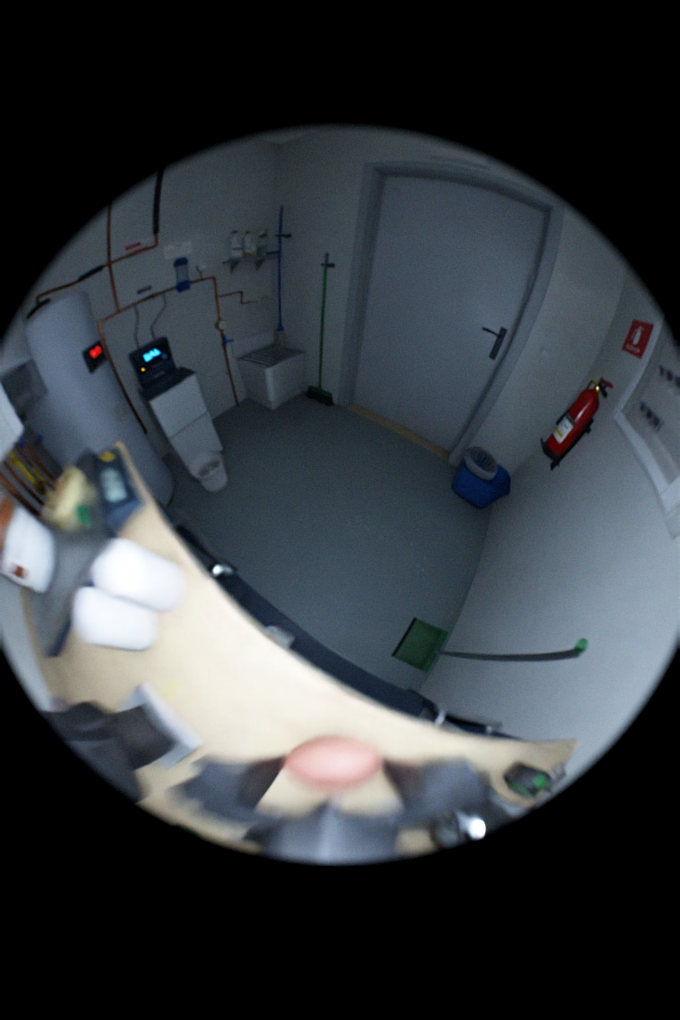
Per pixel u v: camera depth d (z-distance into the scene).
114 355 0.609
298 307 1.286
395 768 0.057
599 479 0.370
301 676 0.144
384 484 1.384
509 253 0.355
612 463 0.307
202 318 0.985
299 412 1.746
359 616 0.931
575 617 0.268
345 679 0.618
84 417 0.409
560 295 0.314
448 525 1.249
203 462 1.196
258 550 1.073
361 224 0.563
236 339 1.351
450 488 1.418
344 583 1.020
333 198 0.418
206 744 0.078
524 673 0.312
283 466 1.401
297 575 1.022
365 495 1.324
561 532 0.515
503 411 1.025
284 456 1.451
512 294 0.552
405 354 1.273
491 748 0.075
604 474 0.345
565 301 0.316
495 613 0.665
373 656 0.820
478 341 0.907
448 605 0.970
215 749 0.077
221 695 0.120
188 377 0.895
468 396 1.209
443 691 0.572
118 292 0.348
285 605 0.932
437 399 1.377
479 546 1.176
